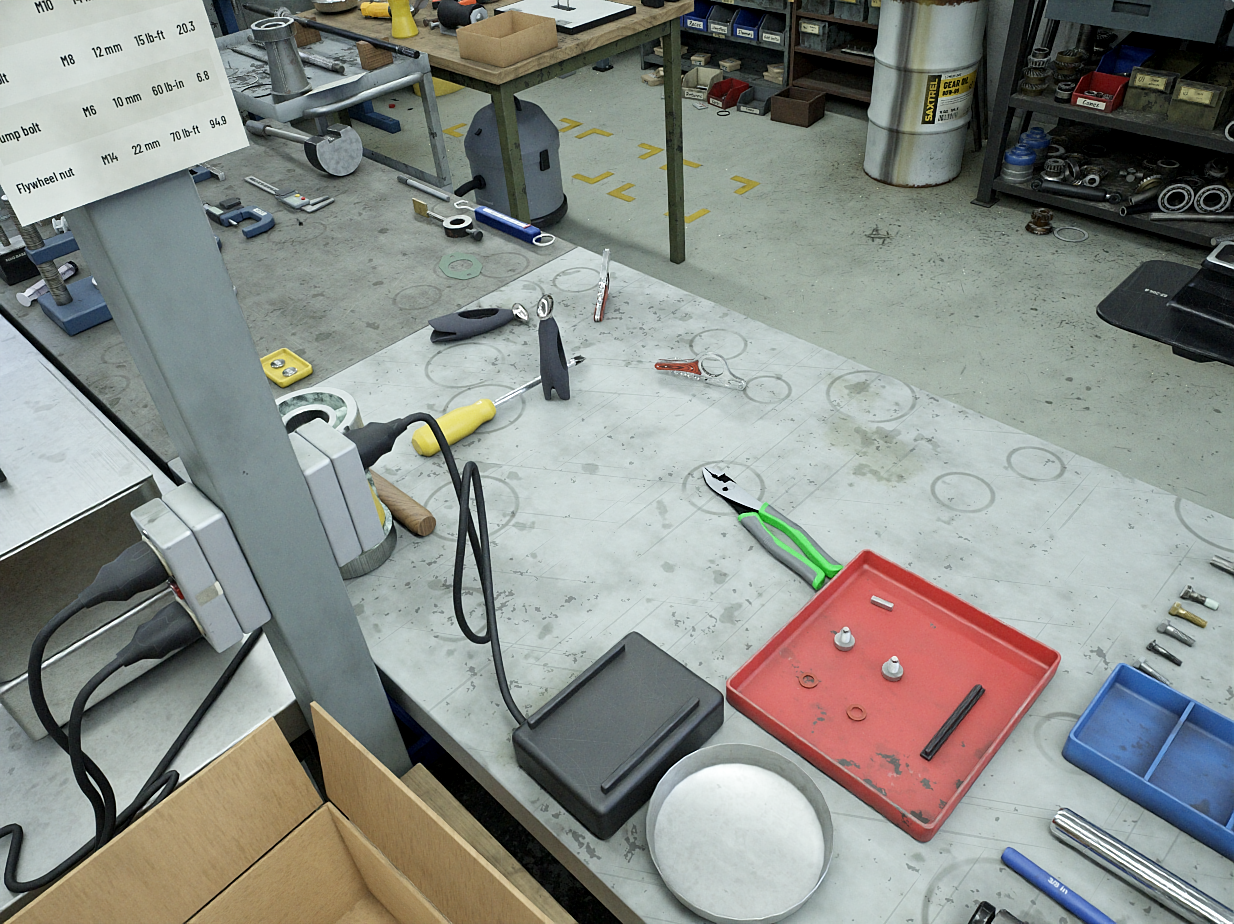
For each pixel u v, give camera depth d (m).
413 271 1.475
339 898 0.785
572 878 1.486
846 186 3.663
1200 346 1.099
